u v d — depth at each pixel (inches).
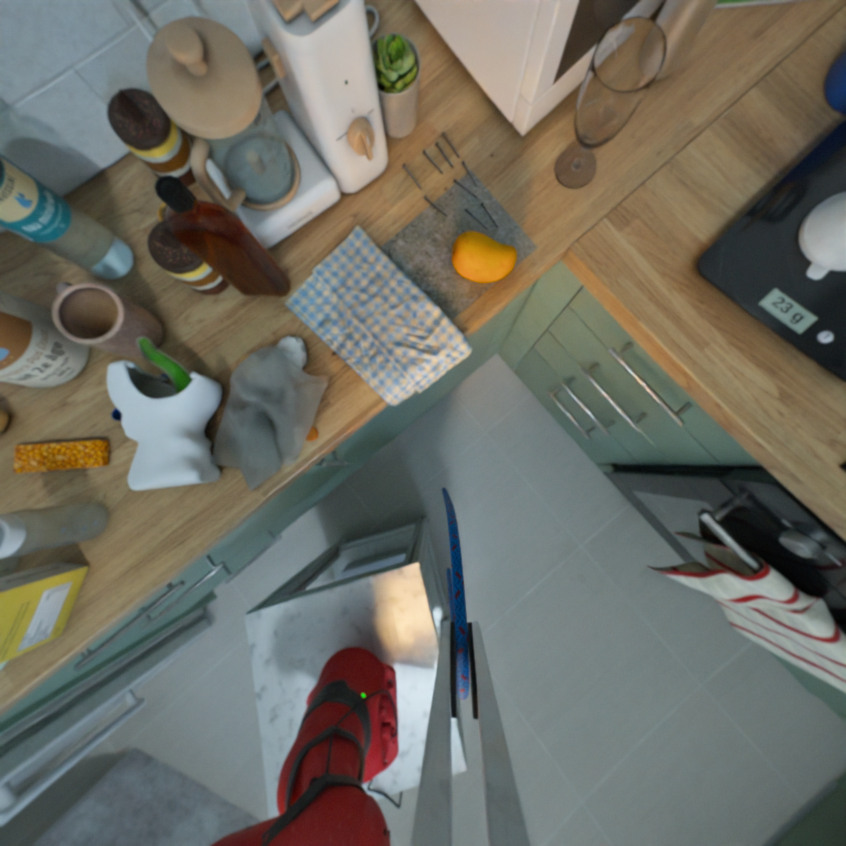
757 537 30.74
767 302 23.27
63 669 32.07
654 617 56.31
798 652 33.58
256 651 30.49
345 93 20.16
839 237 22.49
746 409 23.74
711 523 30.14
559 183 25.67
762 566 29.69
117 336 22.28
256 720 56.31
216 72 18.45
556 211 25.47
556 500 58.39
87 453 23.94
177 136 24.27
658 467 40.02
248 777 55.63
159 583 23.59
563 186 25.64
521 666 56.02
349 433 24.89
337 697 24.97
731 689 55.21
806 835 52.16
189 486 24.13
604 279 24.88
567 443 59.30
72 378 24.95
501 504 58.54
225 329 25.20
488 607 56.97
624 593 56.73
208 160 24.26
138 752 56.10
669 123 25.83
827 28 26.05
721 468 31.93
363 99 21.00
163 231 21.48
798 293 23.29
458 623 5.96
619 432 40.30
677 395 28.78
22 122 23.07
